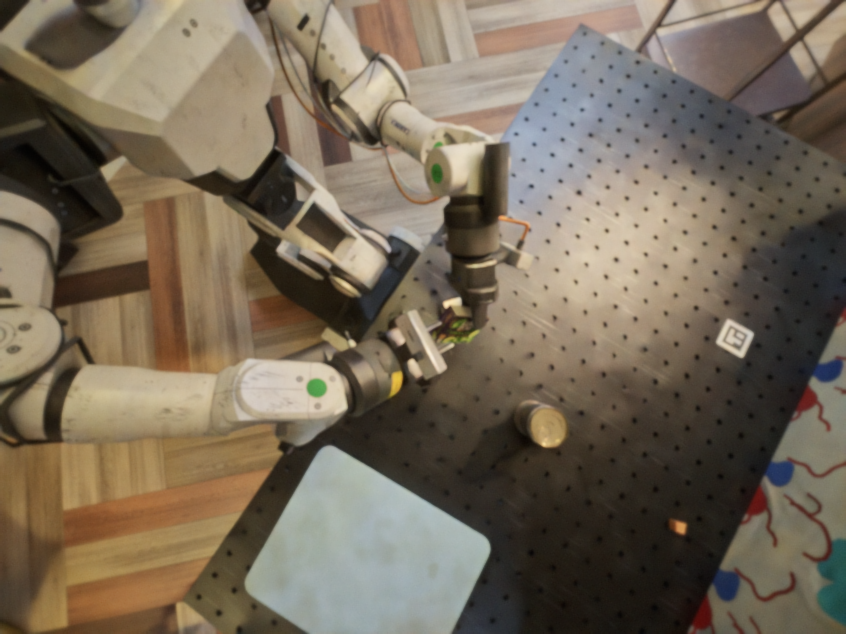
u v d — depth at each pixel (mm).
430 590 678
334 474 714
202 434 340
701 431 725
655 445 721
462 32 1795
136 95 394
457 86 1745
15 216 337
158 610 1383
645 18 1799
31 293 321
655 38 1451
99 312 1577
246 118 528
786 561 596
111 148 442
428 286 779
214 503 1444
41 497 1454
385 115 563
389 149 1693
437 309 770
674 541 692
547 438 622
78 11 383
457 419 733
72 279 1603
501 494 709
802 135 1442
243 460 1471
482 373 748
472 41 1786
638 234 794
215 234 1632
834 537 558
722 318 762
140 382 315
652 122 838
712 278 776
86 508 1445
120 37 382
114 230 1639
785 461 690
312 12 503
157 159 458
